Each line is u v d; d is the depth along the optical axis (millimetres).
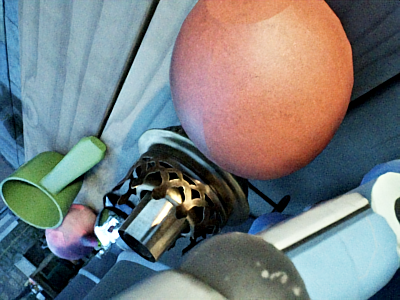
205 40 102
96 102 286
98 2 201
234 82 100
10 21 2112
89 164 343
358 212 54
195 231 164
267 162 116
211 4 104
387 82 142
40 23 253
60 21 237
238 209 184
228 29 99
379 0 117
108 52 228
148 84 227
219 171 170
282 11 97
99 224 409
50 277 5929
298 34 97
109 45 223
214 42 100
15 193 427
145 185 177
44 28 255
